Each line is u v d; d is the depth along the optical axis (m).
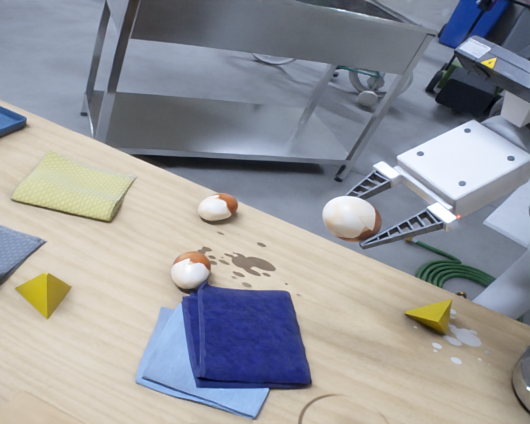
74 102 2.293
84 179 0.729
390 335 0.637
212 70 2.986
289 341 0.568
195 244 0.685
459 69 3.423
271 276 0.672
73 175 0.729
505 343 0.675
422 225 0.430
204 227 0.718
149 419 0.466
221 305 0.586
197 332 0.549
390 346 0.621
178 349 0.537
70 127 2.115
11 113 0.804
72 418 0.382
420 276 1.869
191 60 3.038
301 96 2.993
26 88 2.294
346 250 0.757
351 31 1.699
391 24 1.710
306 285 0.675
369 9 2.045
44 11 3.187
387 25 1.712
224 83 2.871
